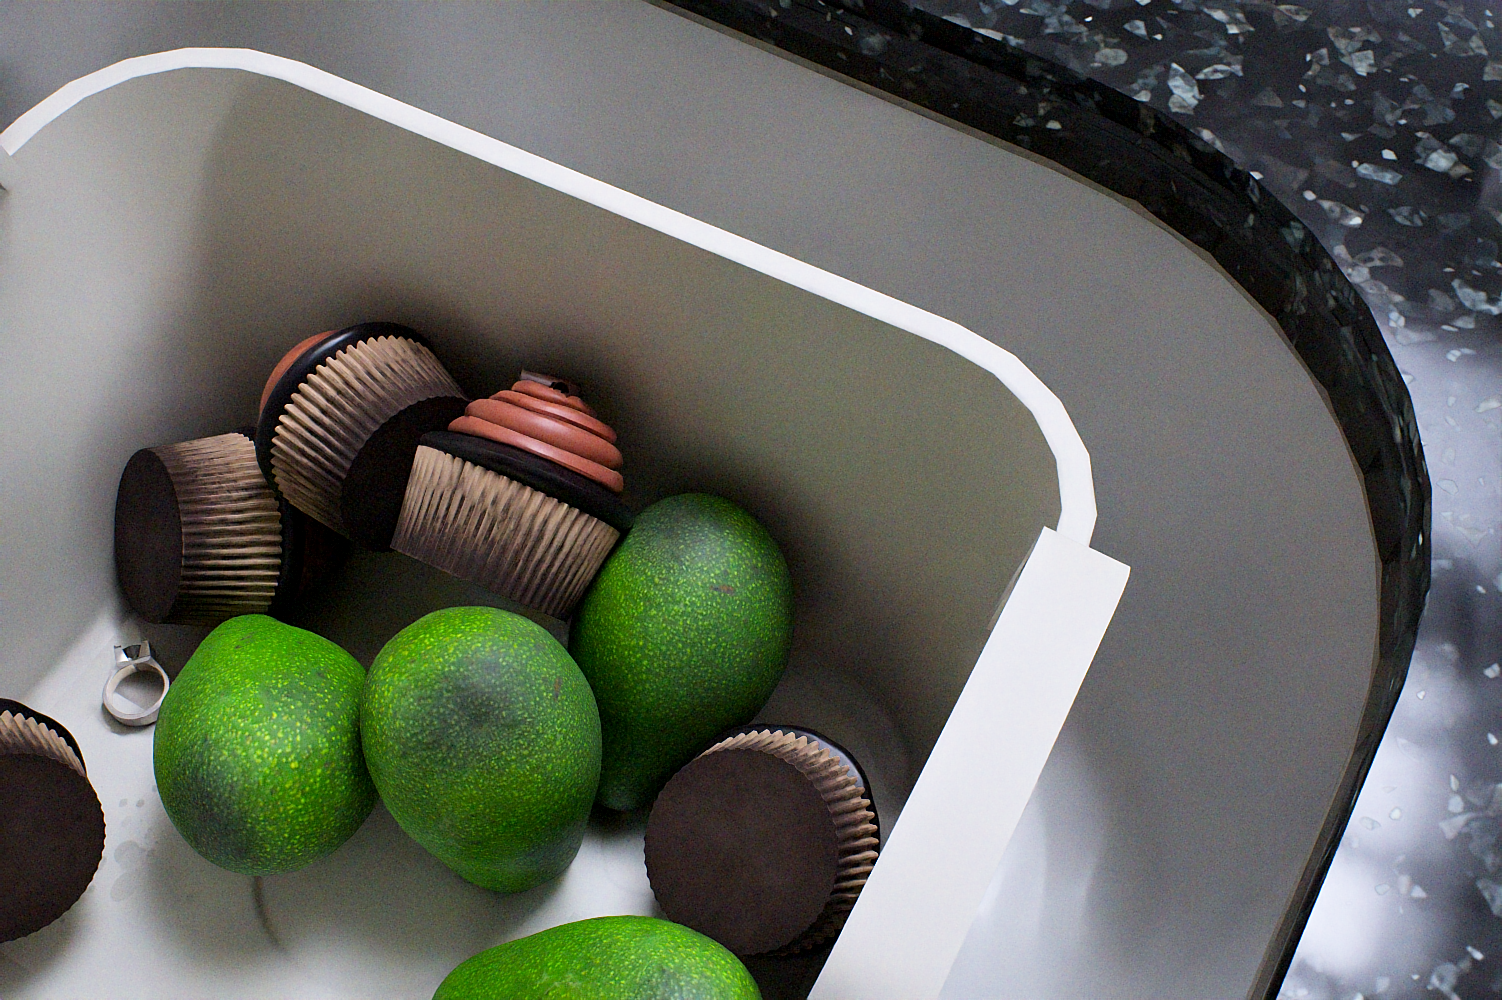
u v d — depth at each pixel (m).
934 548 0.457
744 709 0.471
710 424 0.473
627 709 0.462
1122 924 0.481
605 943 0.414
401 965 0.474
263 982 0.470
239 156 0.481
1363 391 0.360
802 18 0.427
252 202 0.493
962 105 0.420
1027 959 0.481
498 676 0.420
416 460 0.458
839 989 0.262
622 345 0.466
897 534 0.465
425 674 0.419
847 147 0.461
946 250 0.469
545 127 0.523
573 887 0.488
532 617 0.539
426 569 0.549
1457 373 0.343
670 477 0.500
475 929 0.480
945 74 0.416
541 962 0.416
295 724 0.436
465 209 0.458
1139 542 0.488
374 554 0.552
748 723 0.486
